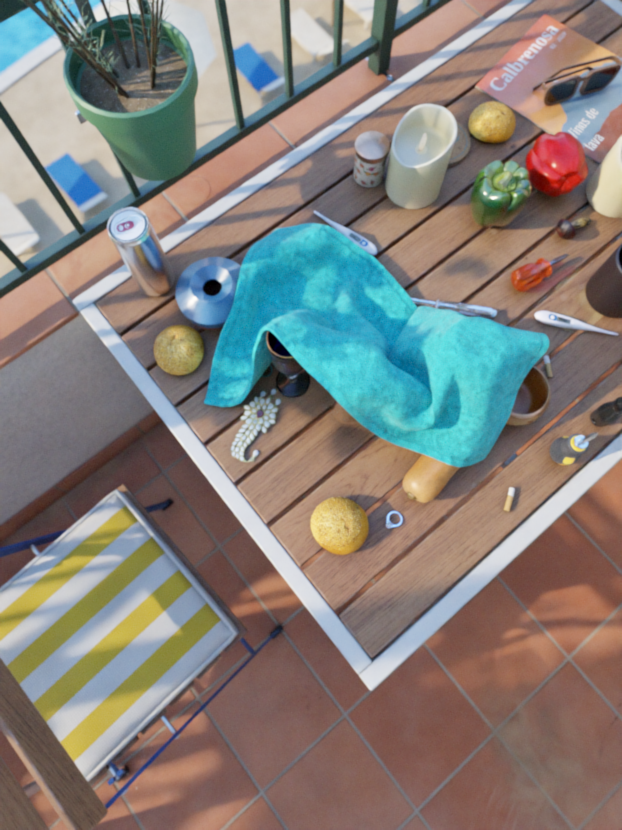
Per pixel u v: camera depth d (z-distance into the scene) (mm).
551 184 860
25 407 1096
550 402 814
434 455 737
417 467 748
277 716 1351
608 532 1472
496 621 1410
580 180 853
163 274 824
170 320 857
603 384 821
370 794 1302
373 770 1317
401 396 676
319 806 1296
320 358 670
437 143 849
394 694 1363
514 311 857
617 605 1419
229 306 805
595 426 802
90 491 1515
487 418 710
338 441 799
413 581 742
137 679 931
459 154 933
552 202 914
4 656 943
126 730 913
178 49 685
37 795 1308
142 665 938
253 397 819
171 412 815
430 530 1478
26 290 989
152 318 858
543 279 872
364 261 869
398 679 1373
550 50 1002
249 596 1433
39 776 735
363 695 1364
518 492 776
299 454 794
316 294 863
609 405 755
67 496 1511
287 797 1302
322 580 744
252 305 827
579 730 1338
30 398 1085
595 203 899
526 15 1032
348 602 1427
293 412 812
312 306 857
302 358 671
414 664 1383
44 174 806
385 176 931
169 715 1354
